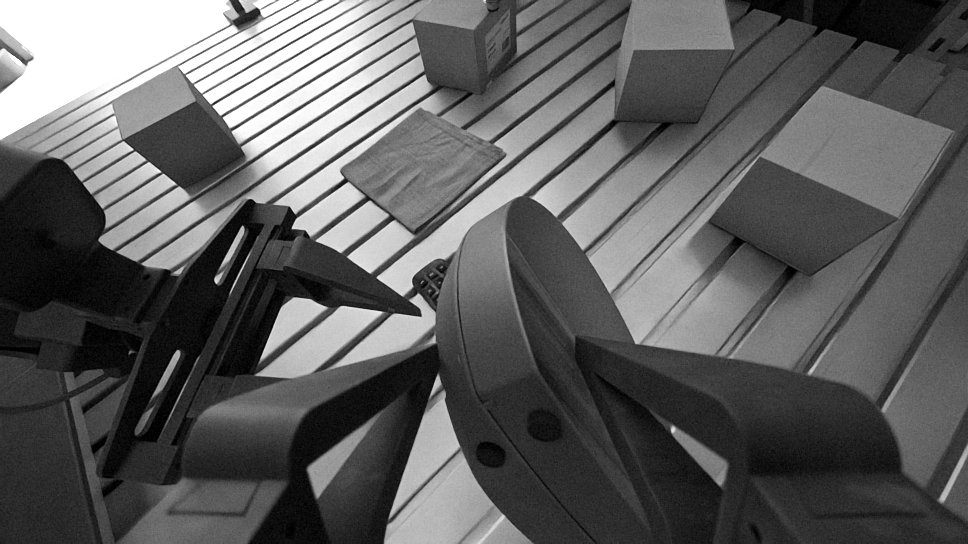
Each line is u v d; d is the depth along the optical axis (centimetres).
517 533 24.5
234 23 67.9
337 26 62.9
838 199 24.7
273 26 66.9
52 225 11.9
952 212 31.3
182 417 15.1
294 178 45.1
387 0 65.1
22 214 10.7
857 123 26.9
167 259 41.4
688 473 7.7
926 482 22.8
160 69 64.5
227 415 5.8
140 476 14.0
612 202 36.8
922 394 25.1
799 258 29.8
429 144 44.1
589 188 38.2
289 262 18.1
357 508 7.9
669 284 31.7
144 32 290.5
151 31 289.4
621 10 53.5
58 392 29.5
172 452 14.5
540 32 53.4
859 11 94.7
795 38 45.3
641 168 38.4
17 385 30.4
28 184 10.5
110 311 15.0
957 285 28.4
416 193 40.4
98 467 13.6
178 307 16.4
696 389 5.5
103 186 50.0
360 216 40.5
